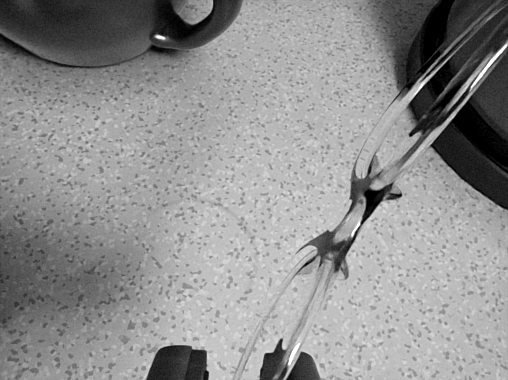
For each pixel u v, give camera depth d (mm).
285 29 308
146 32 242
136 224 232
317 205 248
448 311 229
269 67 291
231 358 207
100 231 228
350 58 302
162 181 245
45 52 243
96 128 256
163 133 259
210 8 309
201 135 261
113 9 215
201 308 216
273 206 245
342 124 276
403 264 238
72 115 258
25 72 268
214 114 269
